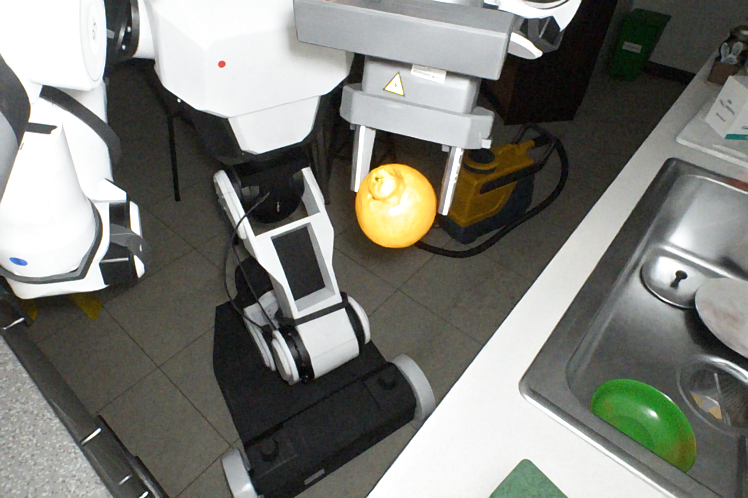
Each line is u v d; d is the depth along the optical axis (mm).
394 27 245
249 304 1320
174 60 527
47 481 468
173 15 490
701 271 990
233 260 1873
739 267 957
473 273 1869
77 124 445
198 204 2127
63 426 511
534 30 470
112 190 456
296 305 893
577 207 2214
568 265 724
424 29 241
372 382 1263
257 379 1303
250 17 521
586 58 2576
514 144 1888
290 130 692
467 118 319
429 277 1844
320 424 1193
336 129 2052
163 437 1341
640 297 930
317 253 904
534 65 2539
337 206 2153
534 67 2547
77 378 1467
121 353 1539
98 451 820
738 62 1247
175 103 2832
